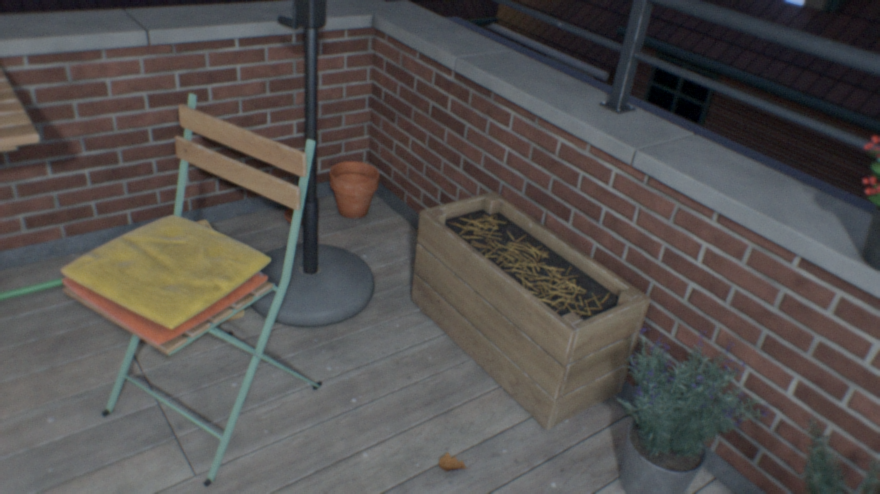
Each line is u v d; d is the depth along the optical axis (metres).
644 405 1.647
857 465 1.634
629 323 1.985
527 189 2.325
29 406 1.936
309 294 2.377
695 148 1.945
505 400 2.143
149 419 1.939
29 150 2.298
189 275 1.602
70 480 1.753
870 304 1.520
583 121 2.032
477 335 2.178
